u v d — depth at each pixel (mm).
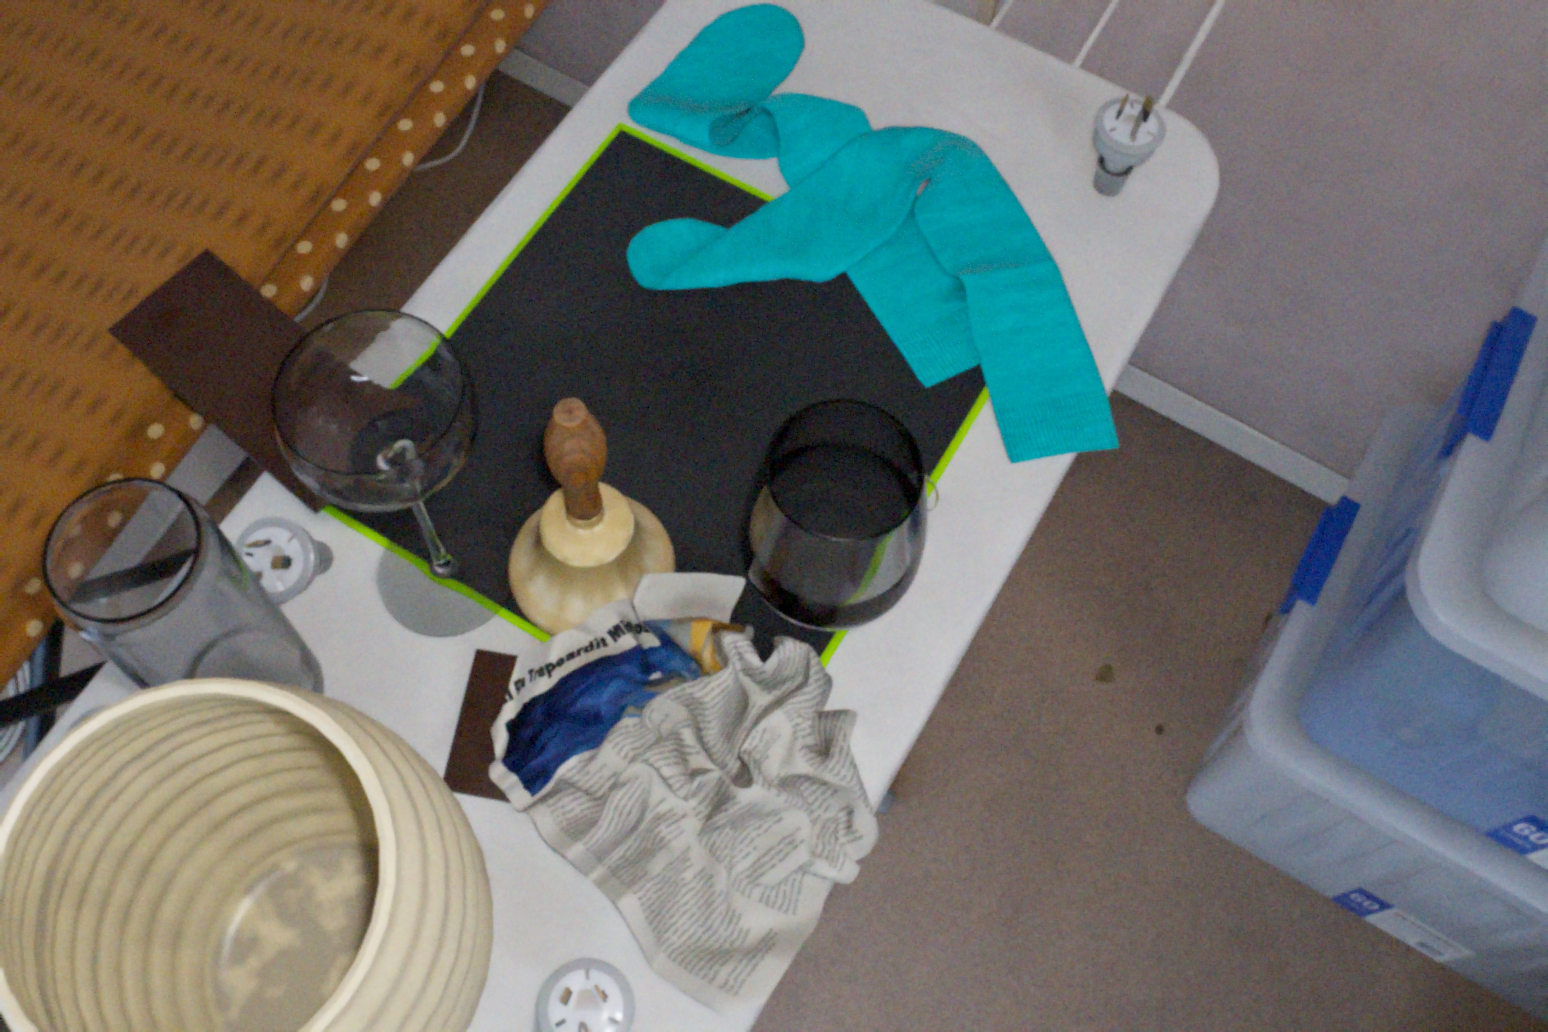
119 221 788
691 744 658
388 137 857
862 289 778
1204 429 1707
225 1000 605
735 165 819
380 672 680
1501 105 1141
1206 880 1489
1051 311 778
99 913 543
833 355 761
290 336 742
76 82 828
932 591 707
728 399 747
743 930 630
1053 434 745
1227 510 1680
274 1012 604
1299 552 1659
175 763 548
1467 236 1268
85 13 851
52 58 835
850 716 668
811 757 639
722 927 627
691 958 620
